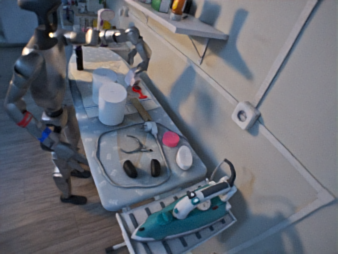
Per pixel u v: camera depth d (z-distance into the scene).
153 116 0.826
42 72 0.640
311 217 0.486
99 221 1.238
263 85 0.565
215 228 0.535
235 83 0.673
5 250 0.937
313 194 0.477
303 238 0.511
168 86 1.062
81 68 0.942
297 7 0.434
